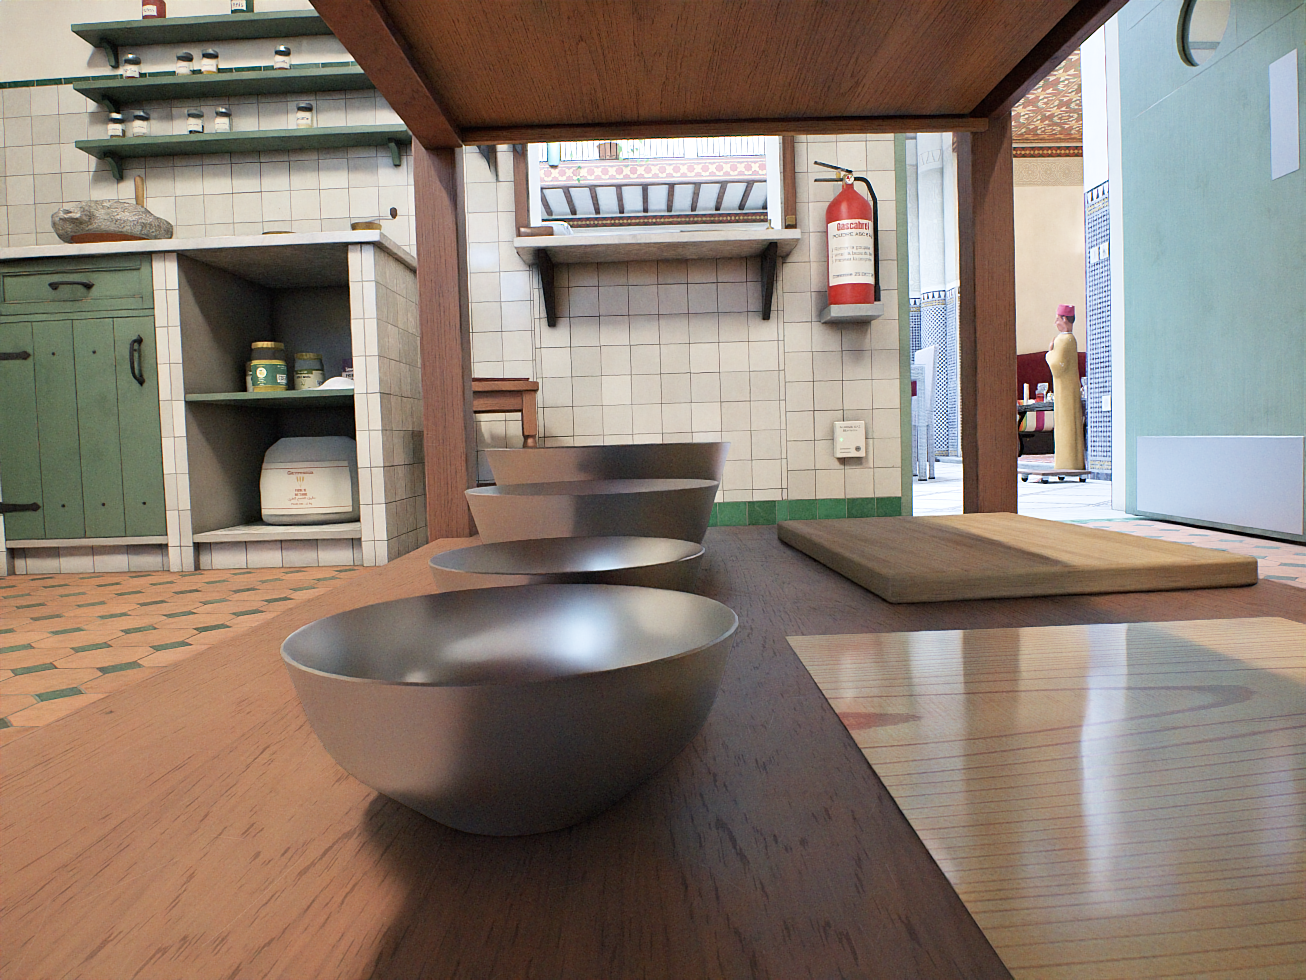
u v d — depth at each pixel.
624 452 0.815
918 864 0.236
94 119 2.832
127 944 0.206
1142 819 0.255
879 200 2.858
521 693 0.218
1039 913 0.207
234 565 2.348
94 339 2.285
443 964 0.197
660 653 0.336
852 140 2.846
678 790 0.293
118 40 2.772
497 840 0.259
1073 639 0.477
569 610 0.360
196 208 2.851
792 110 1.063
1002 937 0.198
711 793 0.290
